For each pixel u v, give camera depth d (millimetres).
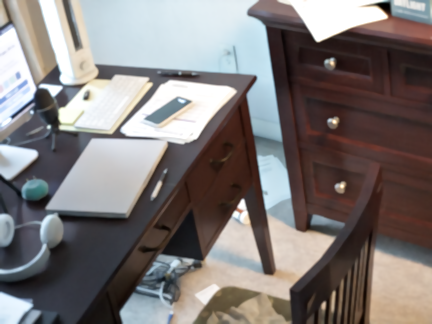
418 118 3002
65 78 3191
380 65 2979
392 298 3239
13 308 2275
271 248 3384
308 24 2975
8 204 2680
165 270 3482
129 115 2964
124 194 2595
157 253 2639
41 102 2814
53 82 3213
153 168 2692
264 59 3914
